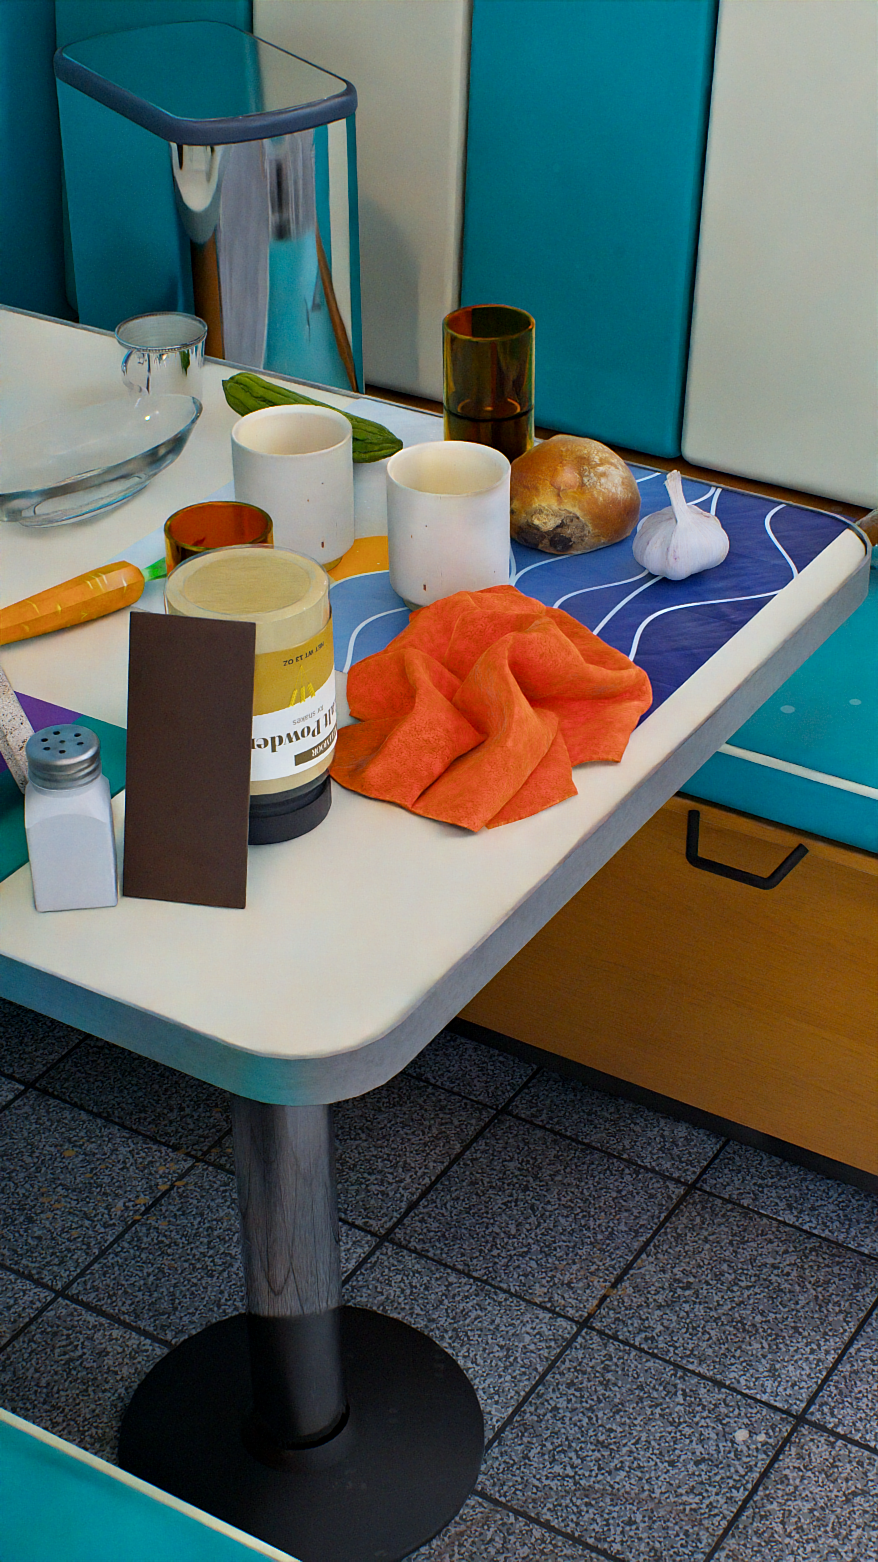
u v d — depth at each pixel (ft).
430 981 4.296
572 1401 6.747
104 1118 7.766
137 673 4.413
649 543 5.431
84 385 6.440
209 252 7.056
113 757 4.896
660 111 7.379
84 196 7.520
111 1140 7.668
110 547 5.675
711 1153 7.585
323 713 4.566
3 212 8.642
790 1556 6.300
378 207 8.046
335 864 4.597
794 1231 7.294
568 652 4.869
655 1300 7.064
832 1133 7.214
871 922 6.767
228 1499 6.431
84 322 7.825
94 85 7.218
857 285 7.261
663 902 7.142
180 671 4.396
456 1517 6.419
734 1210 7.372
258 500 5.413
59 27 8.451
